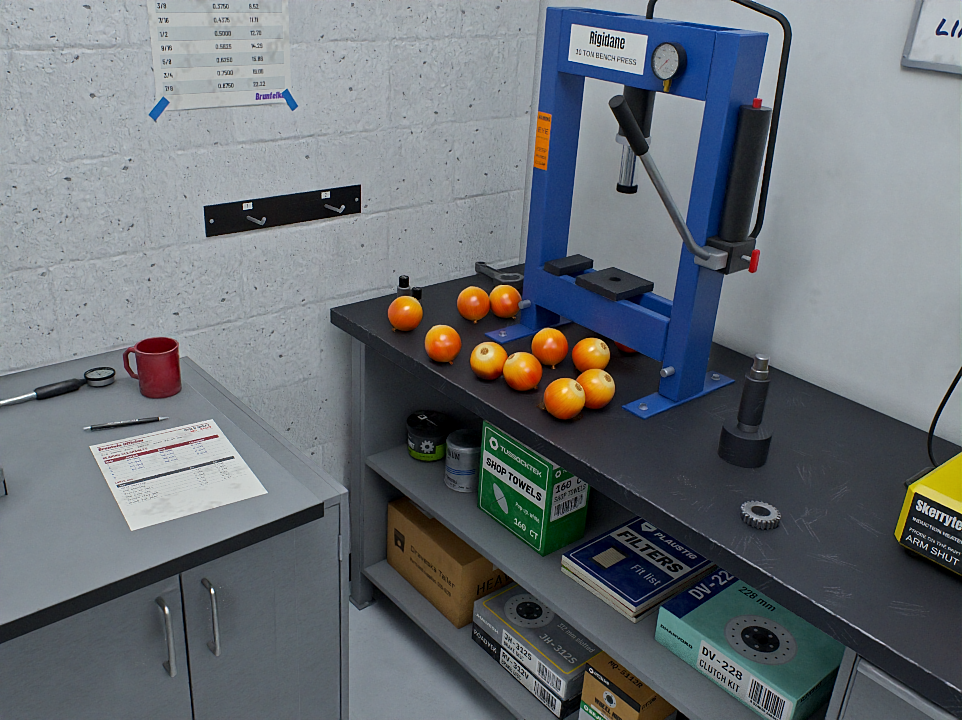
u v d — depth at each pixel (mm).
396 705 2280
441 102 2281
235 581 1488
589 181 2381
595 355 1934
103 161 1803
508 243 2615
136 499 1468
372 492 2432
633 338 1911
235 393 2198
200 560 1374
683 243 1764
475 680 2370
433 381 1965
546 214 2047
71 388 1769
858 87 1786
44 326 1846
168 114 1852
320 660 1690
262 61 1937
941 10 1633
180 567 1354
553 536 2028
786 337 2038
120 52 1752
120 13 1727
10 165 1699
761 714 1650
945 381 1791
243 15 1876
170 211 1928
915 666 1238
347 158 2162
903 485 1647
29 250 1775
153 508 1449
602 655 1976
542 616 2209
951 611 1340
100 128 1778
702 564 1977
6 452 1572
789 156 1930
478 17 2261
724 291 2137
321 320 2284
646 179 2235
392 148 2235
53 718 1358
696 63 1648
